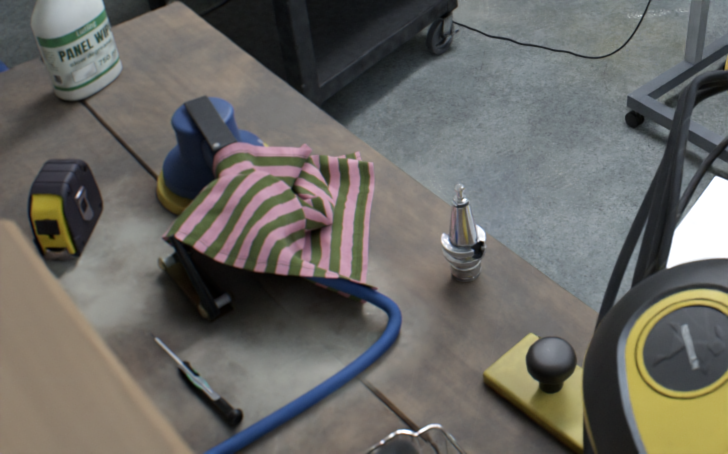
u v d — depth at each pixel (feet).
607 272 7.193
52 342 0.498
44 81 3.908
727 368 0.945
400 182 3.604
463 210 3.041
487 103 8.821
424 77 9.073
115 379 0.484
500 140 8.388
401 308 3.095
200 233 2.944
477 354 2.971
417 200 3.531
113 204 3.344
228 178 3.082
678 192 1.264
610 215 7.720
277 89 4.017
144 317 2.939
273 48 8.144
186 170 3.340
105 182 3.434
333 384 2.771
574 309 3.166
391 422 2.731
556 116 8.752
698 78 1.360
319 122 3.858
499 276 3.256
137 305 2.976
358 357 2.860
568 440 2.698
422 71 9.153
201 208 3.000
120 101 3.845
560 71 9.363
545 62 9.471
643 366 0.970
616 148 8.444
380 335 2.993
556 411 2.764
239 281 3.113
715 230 4.001
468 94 8.911
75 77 3.747
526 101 8.902
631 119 8.654
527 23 10.051
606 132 8.622
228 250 2.935
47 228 2.998
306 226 3.233
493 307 3.139
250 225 2.974
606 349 1.012
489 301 3.159
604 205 7.812
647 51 9.806
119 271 3.085
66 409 0.464
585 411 1.022
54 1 3.577
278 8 7.089
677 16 10.449
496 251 3.354
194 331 2.919
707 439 0.900
